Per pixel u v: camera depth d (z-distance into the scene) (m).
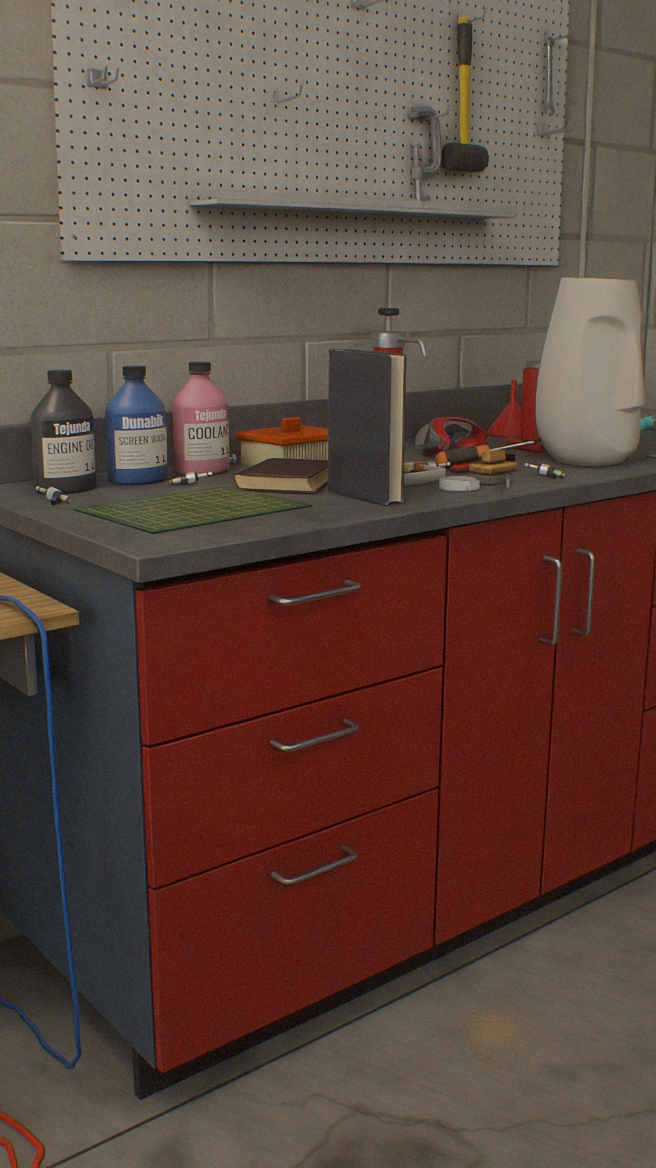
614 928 2.281
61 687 1.777
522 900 2.195
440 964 2.163
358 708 1.820
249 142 2.174
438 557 1.862
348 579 1.746
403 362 1.792
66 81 1.929
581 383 2.144
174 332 2.187
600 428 2.160
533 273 2.759
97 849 1.766
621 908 2.354
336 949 1.901
